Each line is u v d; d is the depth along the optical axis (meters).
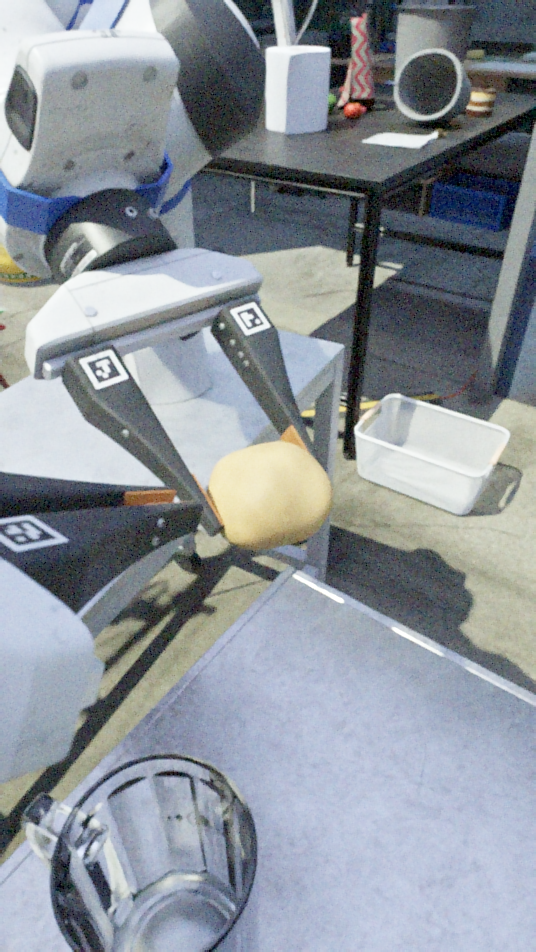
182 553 1.539
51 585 0.149
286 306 2.857
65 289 0.280
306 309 2.845
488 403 2.218
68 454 0.796
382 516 1.753
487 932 0.362
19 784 1.171
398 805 0.418
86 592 0.164
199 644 1.417
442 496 1.729
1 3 0.297
